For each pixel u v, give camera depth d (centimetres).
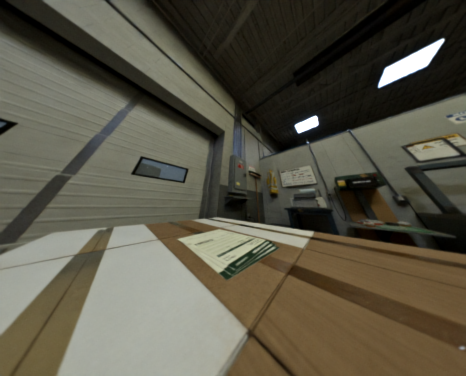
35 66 77.5
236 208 150.7
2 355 8.2
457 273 19.9
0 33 71.1
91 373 7.5
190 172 140.8
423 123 117.6
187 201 123.7
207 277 17.5
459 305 13.3
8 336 9.4
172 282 16.3
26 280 16.1
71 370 7.6
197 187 142.0
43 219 59.6
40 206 60.0
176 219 109.6
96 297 13.5
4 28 72.8
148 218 93.4
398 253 28.0
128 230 46.8
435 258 25.6
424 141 112.3
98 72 103.9
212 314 11.7
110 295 13.8
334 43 169.6
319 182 163.9
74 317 11.1
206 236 39.5
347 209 130.8
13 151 60.4
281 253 27.0
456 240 73.0
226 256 24.4
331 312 12.1
